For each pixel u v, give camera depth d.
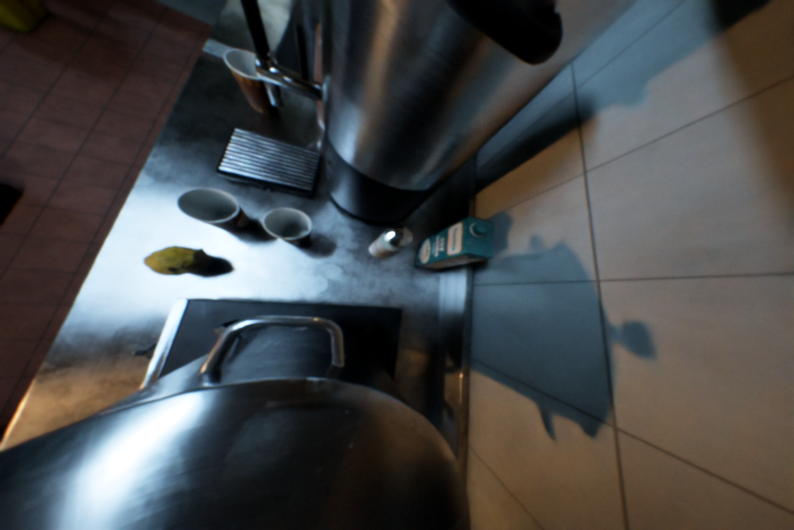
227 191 0.353
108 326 0.272
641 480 0.161
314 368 0.109
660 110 0.193
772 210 0.133
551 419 0.228
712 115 0.163
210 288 0.320
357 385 0.095
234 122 0.377
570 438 0.208
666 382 0.159
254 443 0.069
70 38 0.978
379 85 0.157
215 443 0.066
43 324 0.795
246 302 0.275
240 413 0.073
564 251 0.249
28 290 0.796
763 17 0.150
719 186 0.153
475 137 0.203
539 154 0.312
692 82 0.177
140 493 0.057
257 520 0.061
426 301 0.464
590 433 0.195
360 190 0.314
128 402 0.082
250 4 0.163
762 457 0.121
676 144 0.178
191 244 0.321
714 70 0.167
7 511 0.050
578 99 0.270
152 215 0.309
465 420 0.341
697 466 0.140
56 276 0.829
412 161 0.229
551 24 0.103
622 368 0.183
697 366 0.147
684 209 0.167
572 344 0.223
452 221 0.488
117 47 1.042
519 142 0.356
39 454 0.057
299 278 0.372
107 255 0.284
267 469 0.067
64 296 0.828
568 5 0.105
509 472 0.260
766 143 0.139
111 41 1.037
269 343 0.150
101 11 1.044
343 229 0.420
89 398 0.255
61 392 0.248
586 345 0.211
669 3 0.202
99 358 0.264
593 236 0.224
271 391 0.080
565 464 0.208
